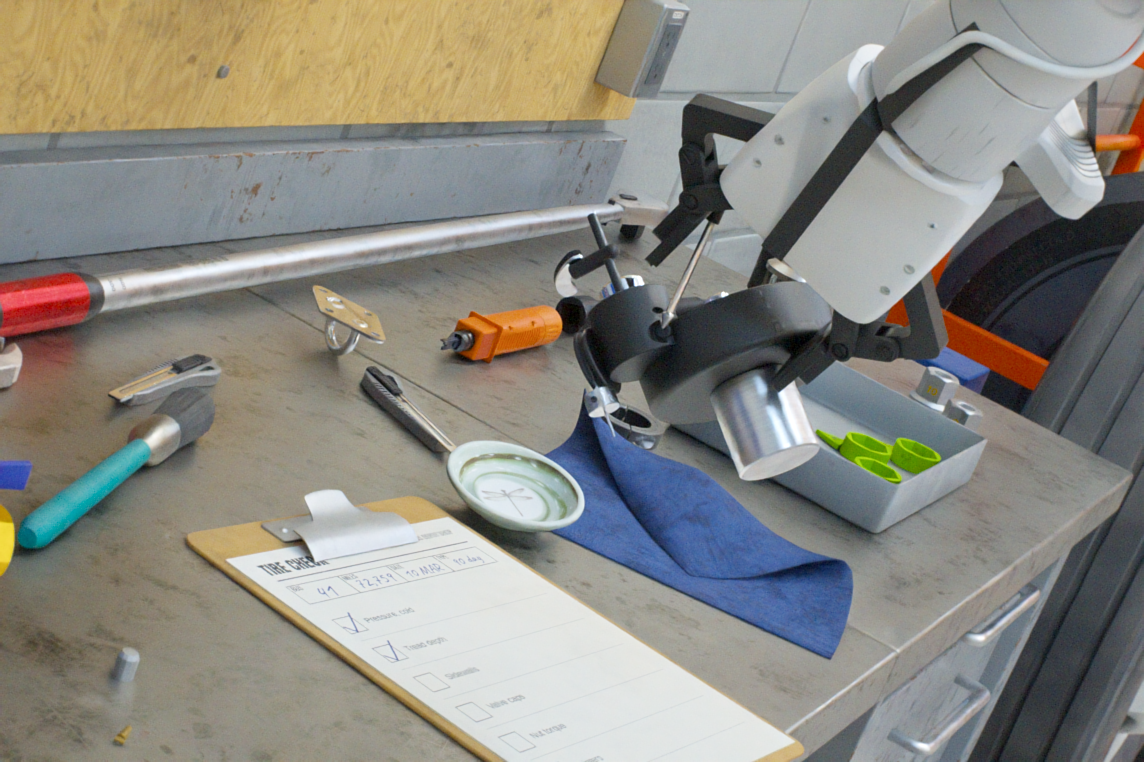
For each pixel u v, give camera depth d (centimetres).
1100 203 361.9
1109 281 252.9
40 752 95.4
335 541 126.9
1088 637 240.4
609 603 136.3
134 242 166.2
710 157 101.4
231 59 167.4
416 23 189.5
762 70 274.0
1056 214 365.9
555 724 116.7
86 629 107.9
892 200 93.9
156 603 113.5
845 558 160.6
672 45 226.4
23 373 135.7
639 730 119.7
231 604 116.7
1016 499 192.2
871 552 164.0
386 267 187.6
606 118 233.9
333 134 190.7
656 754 117.7
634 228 230.7
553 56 215.8
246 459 136.4
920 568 164.7
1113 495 209.6
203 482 130.6
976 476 194.4
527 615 128.9
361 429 148.9
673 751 118.8
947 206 93.0
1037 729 245.6
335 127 190.4
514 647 124.0
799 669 137.4
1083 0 83.8
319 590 121.6
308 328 164.7
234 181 174.6
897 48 90.7
